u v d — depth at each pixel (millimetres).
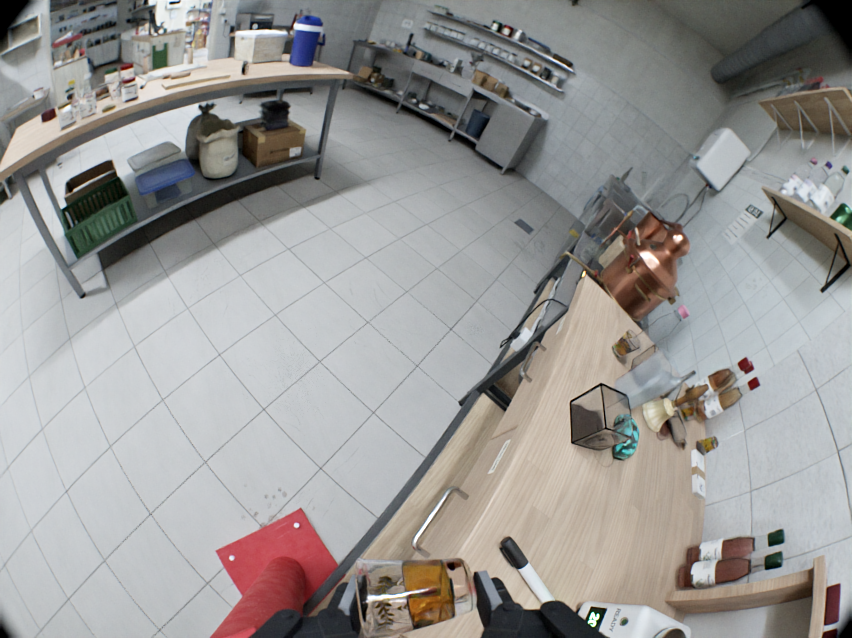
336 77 1341
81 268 938
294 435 1066
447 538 382
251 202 1663
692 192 1718
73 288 803
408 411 1303
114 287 1005
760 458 383
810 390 307
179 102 783
